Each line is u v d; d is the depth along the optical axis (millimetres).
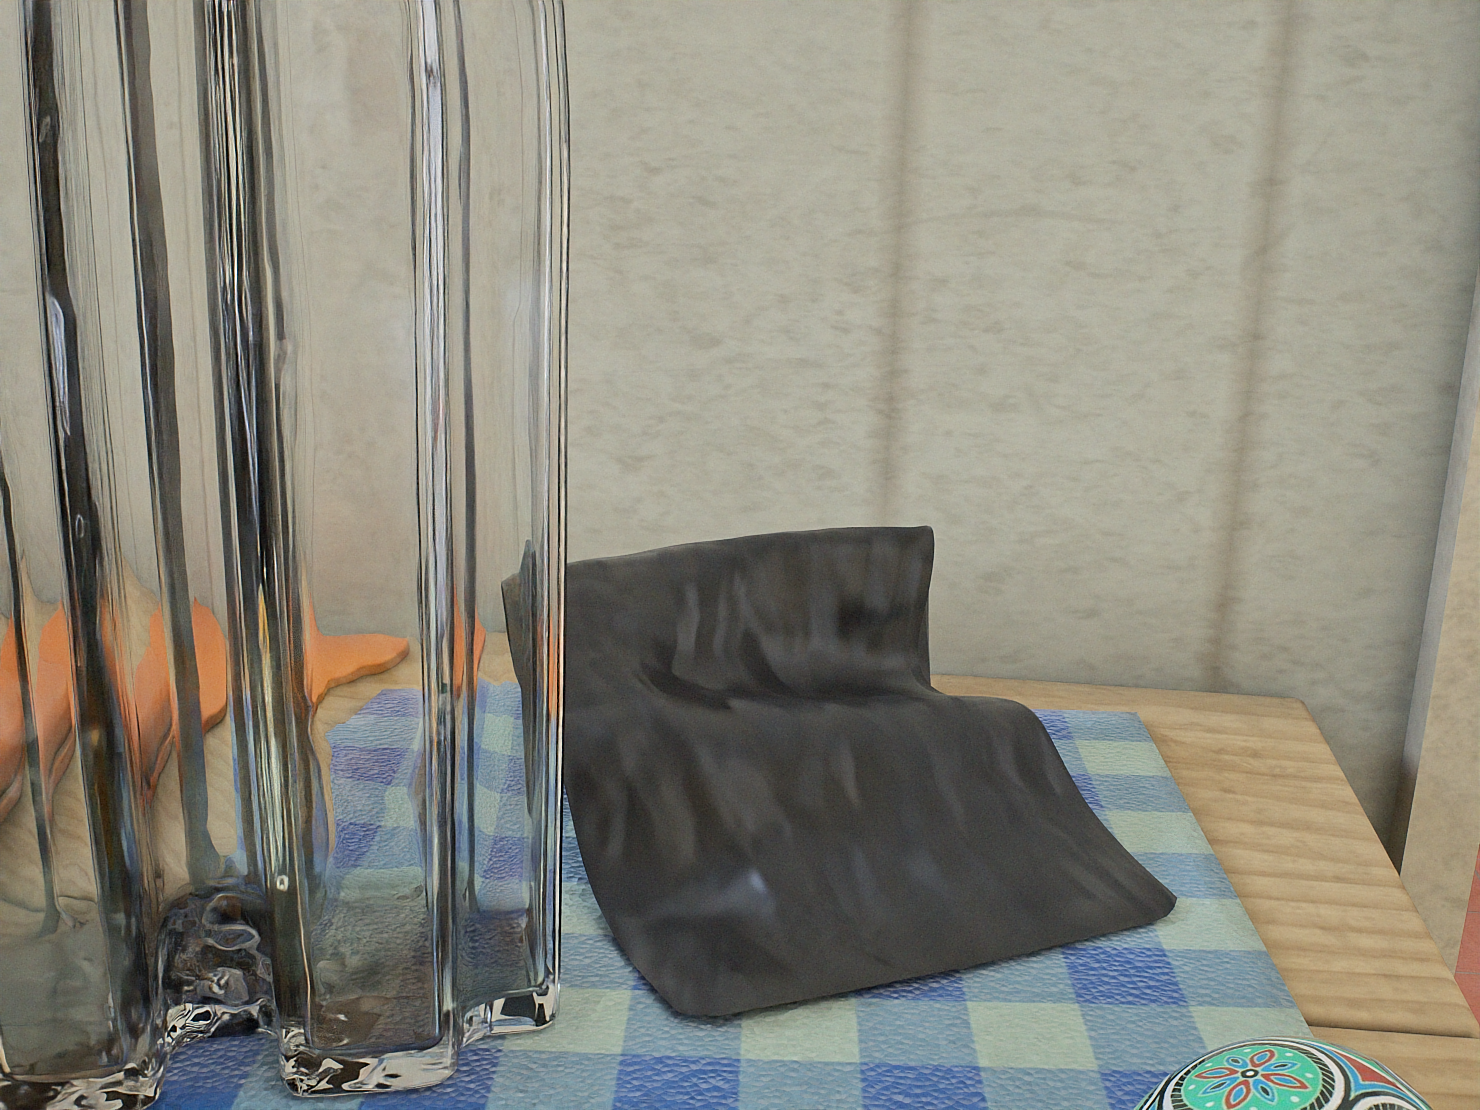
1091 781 374
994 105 407
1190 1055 267
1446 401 414
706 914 305
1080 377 425
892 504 441
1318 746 405
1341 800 374
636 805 312
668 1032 271
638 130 421
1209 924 310
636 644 340
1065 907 311
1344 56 393
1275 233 407
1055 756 345
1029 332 423
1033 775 341
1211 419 423
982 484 436
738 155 419
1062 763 345
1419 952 307
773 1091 256
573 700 320
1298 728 416
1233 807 369
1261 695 443
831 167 417
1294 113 398
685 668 345
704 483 446
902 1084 258
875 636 381
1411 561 427
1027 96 406
